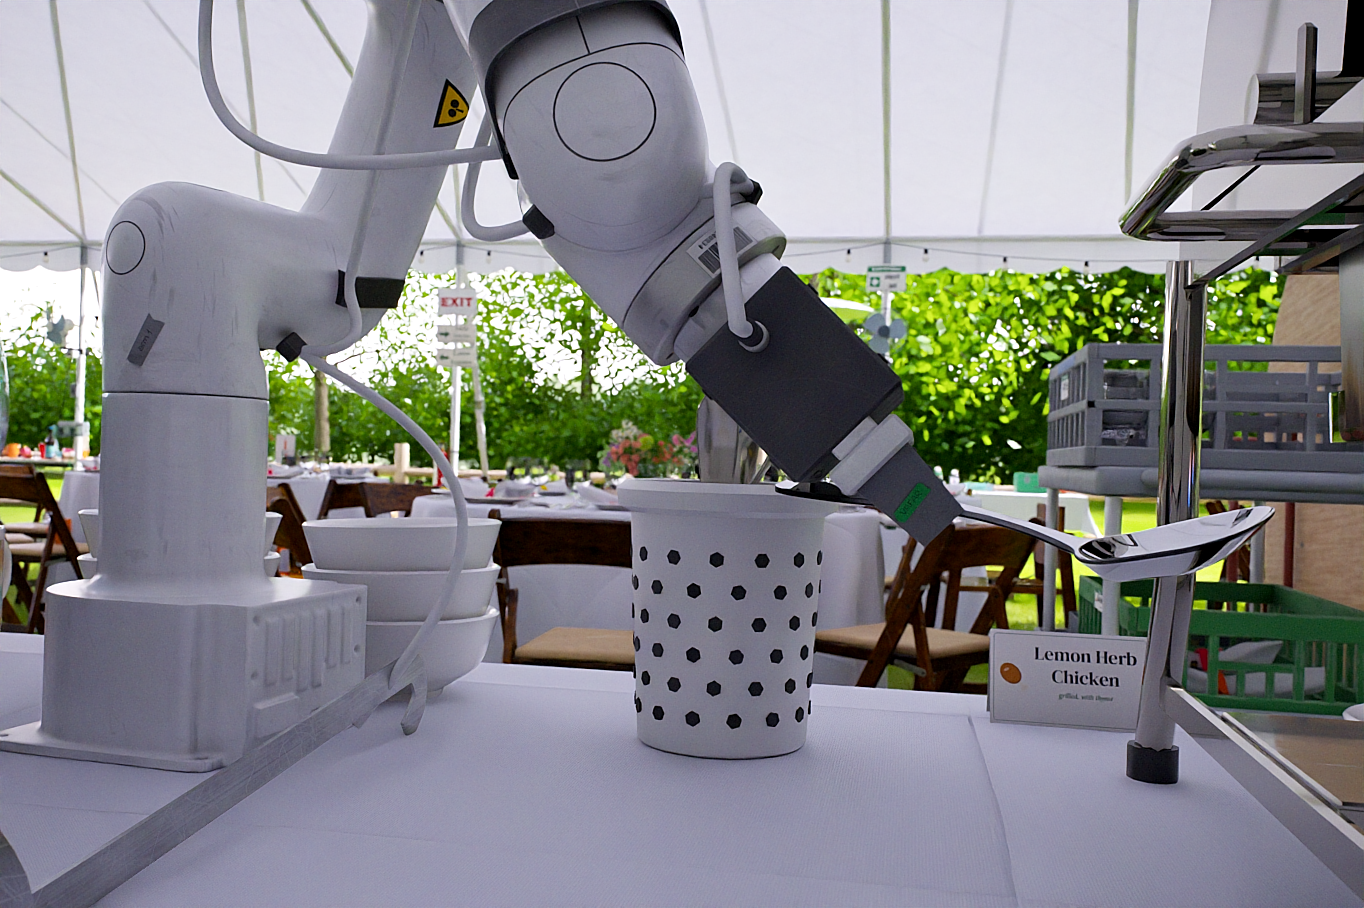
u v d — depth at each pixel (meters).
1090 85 6.461
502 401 34.015
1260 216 0.422
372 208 0.691
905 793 0.546
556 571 3.288
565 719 0.678
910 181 7.498
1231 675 2.122
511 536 2.721
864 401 0.452
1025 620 7.266
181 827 0.433
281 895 0.400
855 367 0.453
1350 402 0.512
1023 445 32.704
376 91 0.689
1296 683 1.768
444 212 8.318
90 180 8.448
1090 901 0.417
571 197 0.442
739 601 0.591
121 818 0.478
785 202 7.844
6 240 9.371
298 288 0.641
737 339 0.462
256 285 0.613
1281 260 0.552
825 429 0.454
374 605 0.685
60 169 8.345
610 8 0.442
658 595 0.606
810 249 8.227
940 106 6.766
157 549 0.585
